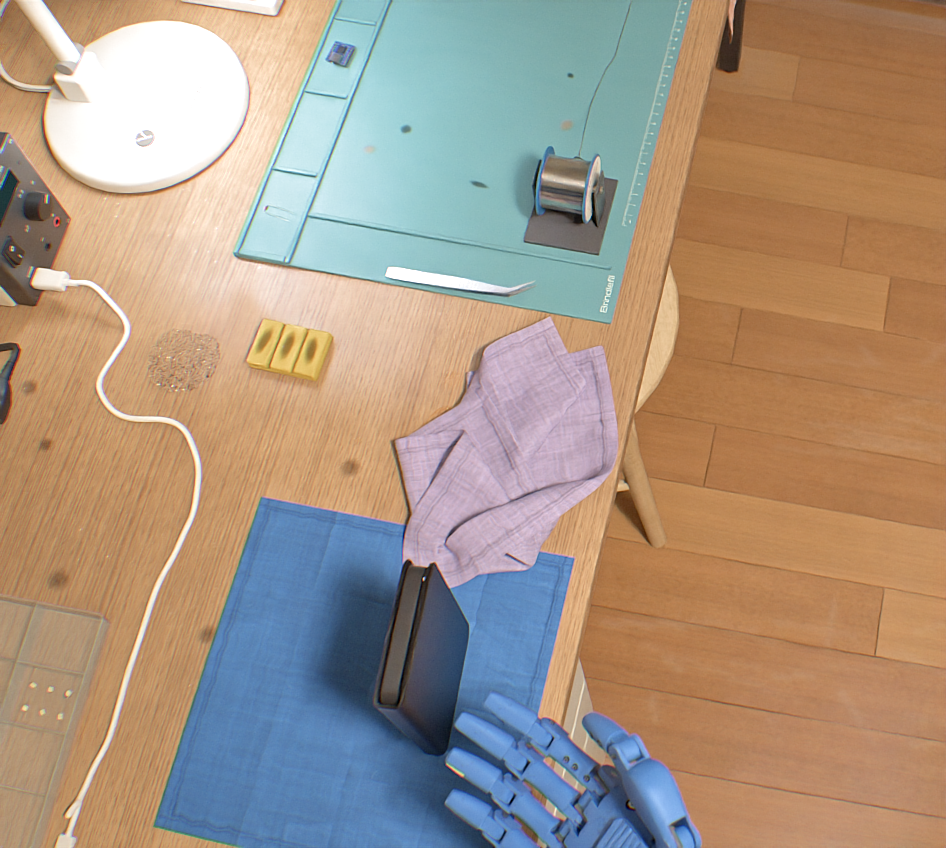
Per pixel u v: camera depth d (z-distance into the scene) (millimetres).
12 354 971
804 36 2087
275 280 1020
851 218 1943
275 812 846
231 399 974
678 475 1752
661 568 1695
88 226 1031
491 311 1019
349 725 874
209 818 841
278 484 947
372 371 991
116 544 919
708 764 1590
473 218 1051
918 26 2111
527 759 721
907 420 1806
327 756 864
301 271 1024
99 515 928
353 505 944
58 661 880
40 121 1072
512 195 1062
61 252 1019
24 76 1091
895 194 1966
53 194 992
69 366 977
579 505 955
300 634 899
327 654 895
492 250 1039
